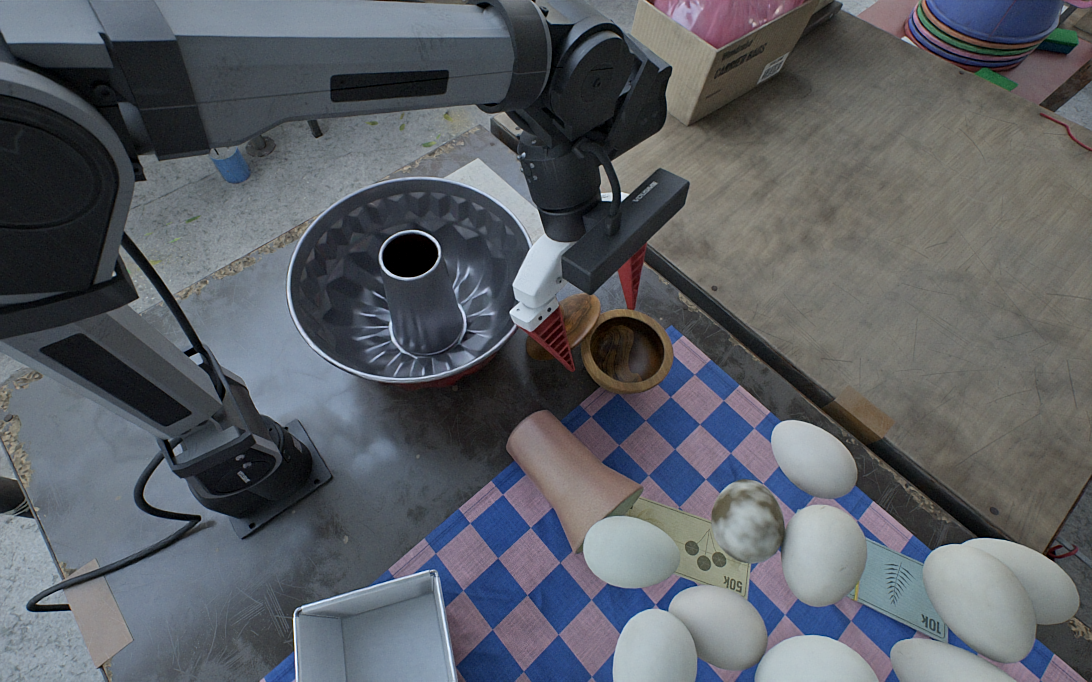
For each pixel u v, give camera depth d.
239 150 1.963
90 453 0.518
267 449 0.386
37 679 1.171
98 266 0.199
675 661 0.270
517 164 0.728
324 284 0.544
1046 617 0.312
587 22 0.280
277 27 0.200
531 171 0.377
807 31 0.878
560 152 0.359
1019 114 0.809
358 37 0.215
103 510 0.494
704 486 0.522
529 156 0.369
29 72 0.153
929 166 0.752
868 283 0.650
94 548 0.478
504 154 0.737
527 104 0.295
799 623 0.467
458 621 0.458
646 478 0.524
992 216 0.709
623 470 0.527
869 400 0.574
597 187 0.393
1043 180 0.743
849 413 0.567
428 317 0.518
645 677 0.270
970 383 0.588
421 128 2.053
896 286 0.649
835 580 0.298
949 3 1.437
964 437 0.557
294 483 0.486
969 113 0.808
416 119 2.077
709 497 0.517
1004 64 1.456
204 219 1.800
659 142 0.760
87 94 0.173
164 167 1.908
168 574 0.469
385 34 0.223
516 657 0.446
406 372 0.565
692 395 0.569
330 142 2.000
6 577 1.263
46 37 0.157
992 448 0.553
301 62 0.202
